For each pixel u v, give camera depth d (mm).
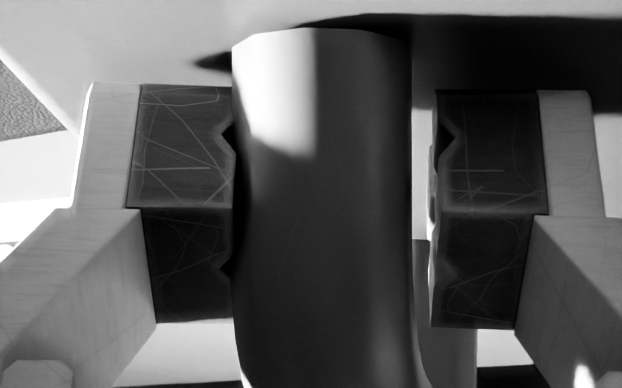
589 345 134
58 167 252
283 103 137
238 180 140
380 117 138
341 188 135
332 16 138
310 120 136
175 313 148
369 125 137
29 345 128
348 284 135
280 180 136
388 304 137
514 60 145
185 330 360
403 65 141
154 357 390
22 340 126
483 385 2542
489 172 138
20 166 252
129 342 145
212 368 400
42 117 220
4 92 212
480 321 148
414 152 171
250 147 138
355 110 136
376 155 137
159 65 150
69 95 159
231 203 136
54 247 132
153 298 146
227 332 360
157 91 145
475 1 134
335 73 137
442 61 146
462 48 143
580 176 138
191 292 146
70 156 247
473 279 143
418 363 146
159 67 151
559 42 141
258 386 141
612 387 122
